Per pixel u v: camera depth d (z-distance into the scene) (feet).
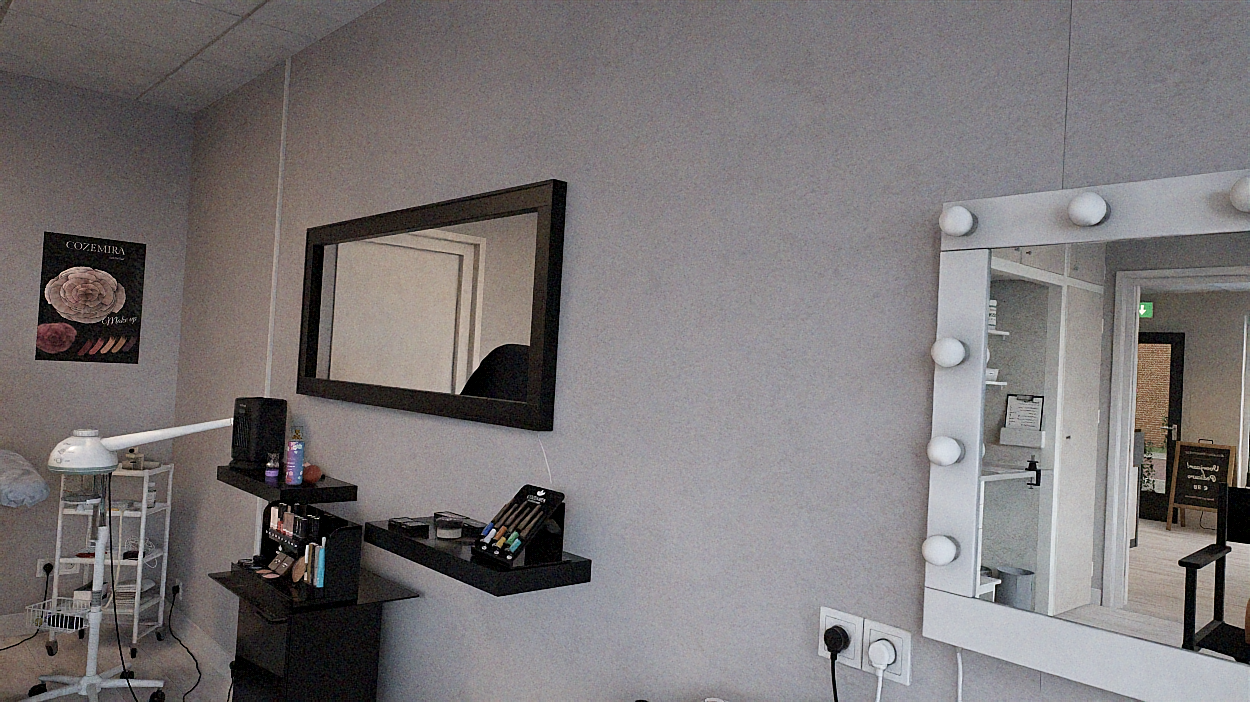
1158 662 3.554
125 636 13.324
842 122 4.992
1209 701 3.419
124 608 12.624
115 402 13.930
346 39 10.202
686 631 5.666
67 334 13.465
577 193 6.784
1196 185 3.549
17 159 13.016
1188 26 3.722
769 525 5.214
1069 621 3.832
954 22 4.516
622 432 6.237
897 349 4.649
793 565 5.069
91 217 13.659
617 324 6.344
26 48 11.821
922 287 4.562
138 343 14.115
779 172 5.311
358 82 9.891
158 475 14.367
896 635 4.528
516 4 7.573
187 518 13.654
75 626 10.607
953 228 4.145
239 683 8.066
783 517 5.141
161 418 14.378
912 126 4.660
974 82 4.416
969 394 4.204
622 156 6.410
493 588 5.890
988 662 4.196
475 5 8.083
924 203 4.581
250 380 11.937
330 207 10.276
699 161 5.821
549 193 6.831
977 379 4.178
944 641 4.228
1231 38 3.604
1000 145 4.296
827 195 5.040
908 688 4.494
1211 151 3.632
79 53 11.892
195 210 14.282
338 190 10.134
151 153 14.201
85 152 13.589
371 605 7.831
